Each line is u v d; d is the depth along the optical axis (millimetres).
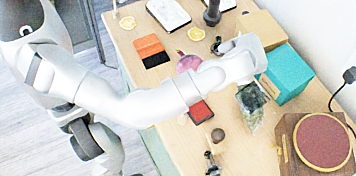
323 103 831
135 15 962
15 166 1424
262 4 1042
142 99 547
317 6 819
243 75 571
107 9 2115
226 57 586
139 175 1464
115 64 1859
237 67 570
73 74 536
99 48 1723
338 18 766
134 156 1539
